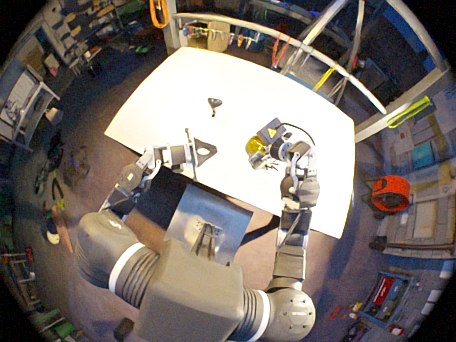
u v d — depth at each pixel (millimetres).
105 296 904
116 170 1300
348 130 759
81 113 1414
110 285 101
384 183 1060
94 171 1265
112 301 904
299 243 300
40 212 953
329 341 821
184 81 718
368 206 1464
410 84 1083
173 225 812
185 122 656
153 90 690
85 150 1301
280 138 349
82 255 104
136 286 110
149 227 1213
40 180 1064
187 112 669
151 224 1222
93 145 1330
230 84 734
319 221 602
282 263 236
